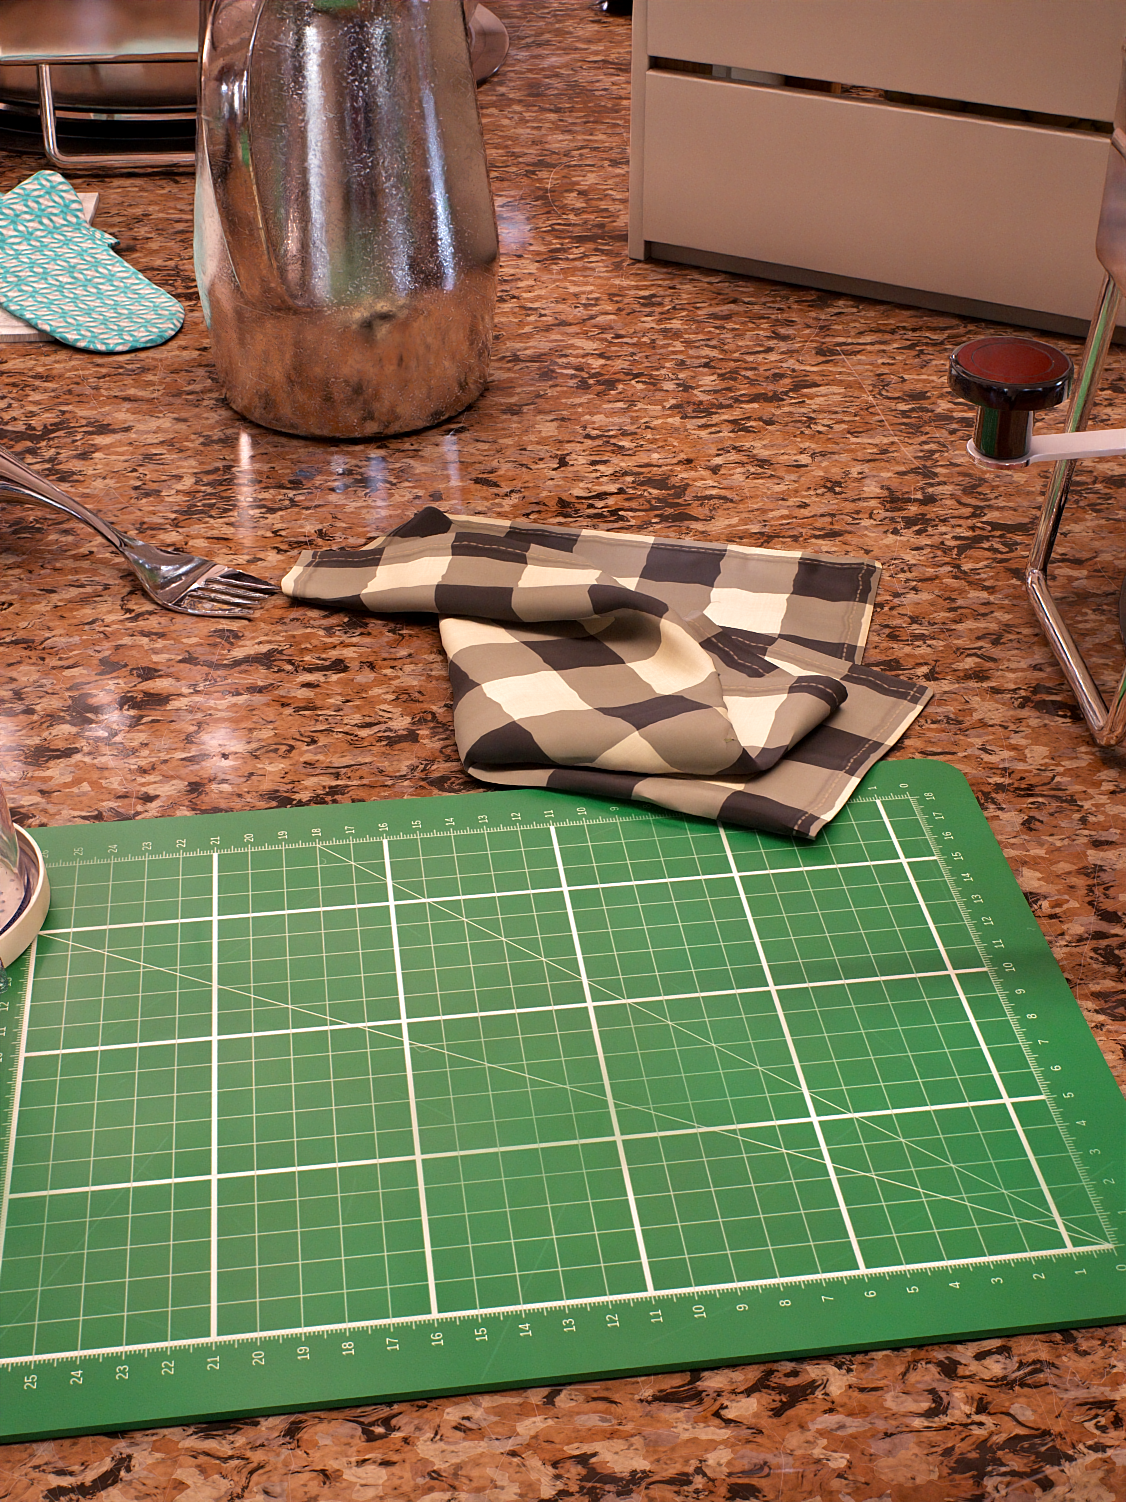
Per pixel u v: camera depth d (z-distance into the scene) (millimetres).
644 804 642
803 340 928
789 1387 469
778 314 951
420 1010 566
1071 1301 484
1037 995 570
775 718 669
